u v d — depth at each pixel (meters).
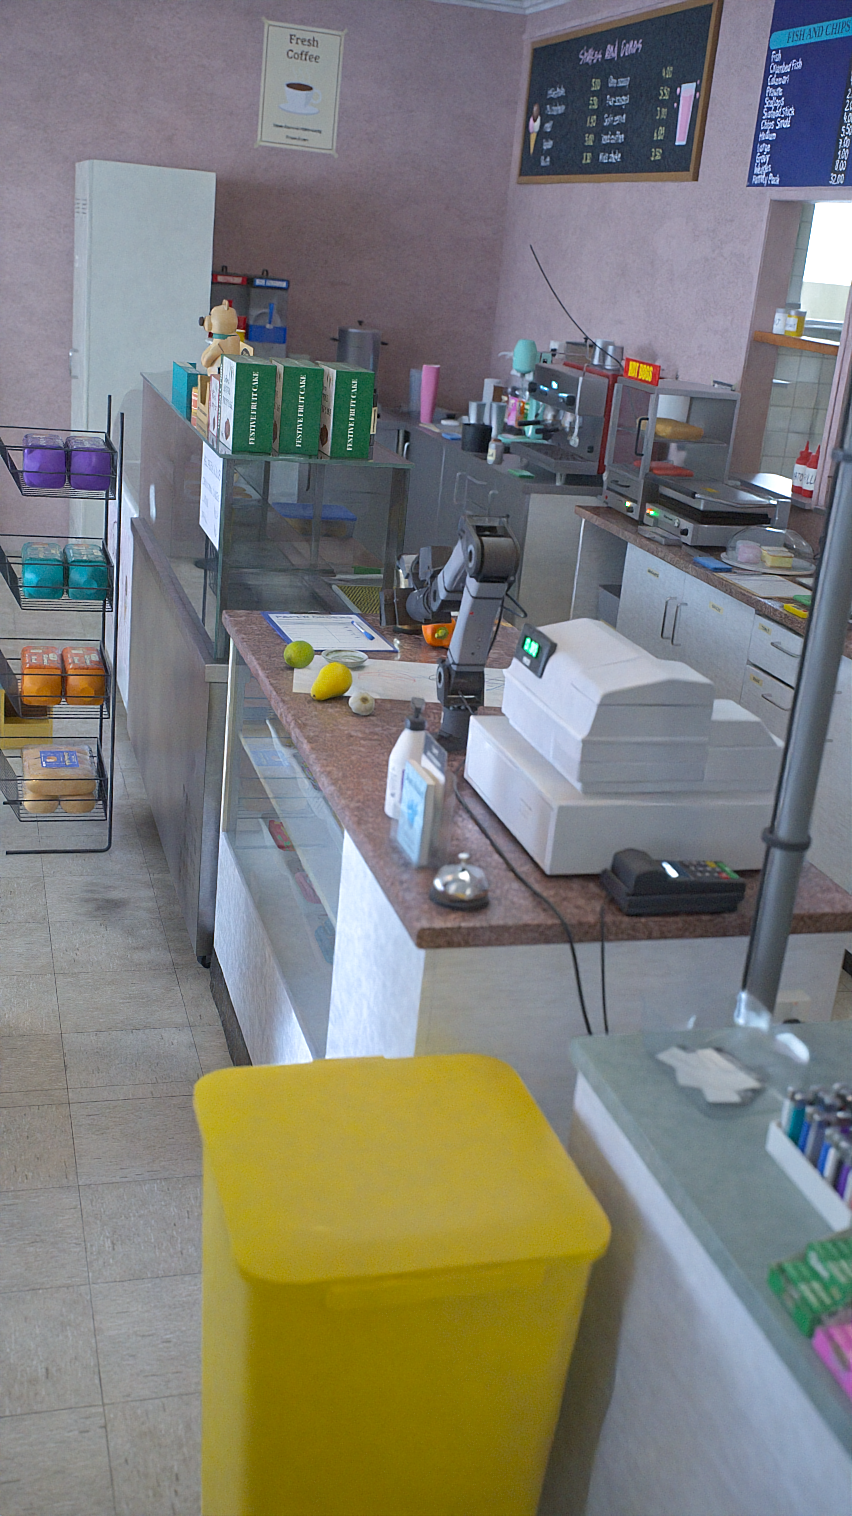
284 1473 1.659
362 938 2.353
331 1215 1.629
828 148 5.256
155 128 7.788
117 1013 3.643
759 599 4.549
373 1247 1.593
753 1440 1.486
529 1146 1.793
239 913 3.420
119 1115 3.234
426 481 7.732
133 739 5.236
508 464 6.839
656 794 2.235
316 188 8.103
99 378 7.230
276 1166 1.705
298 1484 1.669
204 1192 1.887
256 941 3.219
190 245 7.139
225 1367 1.763
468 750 2.531
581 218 7.392
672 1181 1.628
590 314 7.290
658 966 2.148
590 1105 1.873
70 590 4.358
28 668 4.407
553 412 6.641
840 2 5.180
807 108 5.386
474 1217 1.652
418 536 7.873
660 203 6.551
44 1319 2.623
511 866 2.208
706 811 2.224
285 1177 1.686
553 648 2.333
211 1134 1.776
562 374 6.440
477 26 8.047
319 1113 1.815
